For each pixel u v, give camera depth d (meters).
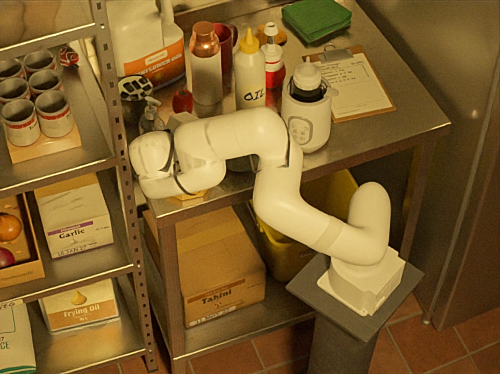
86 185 2.250
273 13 2.283
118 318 2.585
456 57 1.840
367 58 2.095
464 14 1.749
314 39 2.180
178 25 2.279
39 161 1.957
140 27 2.007
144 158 1.615
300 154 1.533
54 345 2.566
